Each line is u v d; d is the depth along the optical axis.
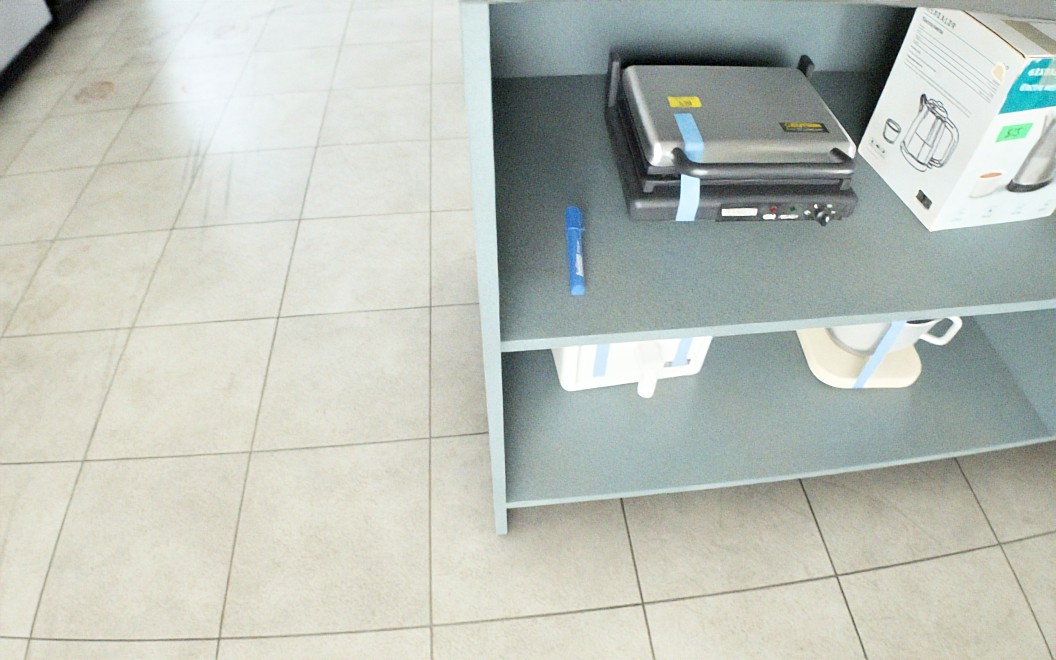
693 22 0.998
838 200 0.758
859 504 1.050
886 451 0.987
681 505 1.050
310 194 1.603
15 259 1.437
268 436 1.127
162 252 1.453
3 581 0.921
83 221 1.532
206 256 1.445
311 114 1.866
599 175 0.859
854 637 0.901
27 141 1.798
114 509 1.021
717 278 0.727
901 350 1.086
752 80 0.823
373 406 1.175
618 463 0.972
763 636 0.907
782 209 0.760
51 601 0.908
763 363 1.107
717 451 0.988
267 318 1.318
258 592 0.940
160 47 2.208
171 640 0.884
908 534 1.011
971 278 0.735
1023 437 1.001
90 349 1.253
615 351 0.978
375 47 2.169
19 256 1.444
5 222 1.534
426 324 1.312
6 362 1.225
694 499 1.057
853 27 1.024
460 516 1.033
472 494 1.059
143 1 2.533
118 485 1.051
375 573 0.967
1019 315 1.067
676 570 0.976
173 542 0.988
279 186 1.625
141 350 1.255
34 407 1.153
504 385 1.068
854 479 1.082
